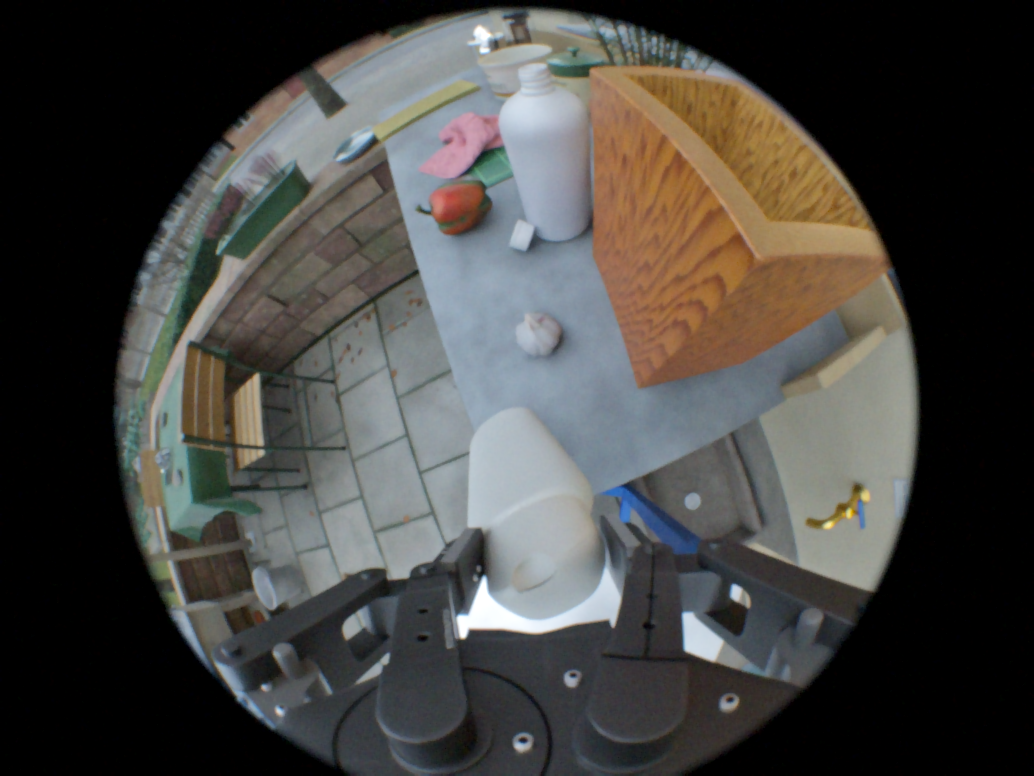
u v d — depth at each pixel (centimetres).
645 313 20.5
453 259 36.6
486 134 35.4
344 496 135.8
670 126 8.2
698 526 89.8
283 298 114.6
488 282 34.8
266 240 79.5
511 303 33.6
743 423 25.8
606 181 18.0
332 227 93.9
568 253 32.9
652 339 20.6
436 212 31.1
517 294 33.6
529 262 33.9
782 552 66.8
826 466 42.7
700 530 89.3
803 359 24.5
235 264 86.4
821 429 42.7
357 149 67.3
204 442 65.2
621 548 8.0
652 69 9.1
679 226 11.2
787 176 9.8
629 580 5.2
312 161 222.6
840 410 35.5
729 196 7.3
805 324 14.7
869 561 26.1
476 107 43.1
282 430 154.8
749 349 19.9
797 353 24.8
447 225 33.4
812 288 8.9
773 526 71.2
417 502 125.5
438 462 125.6
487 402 32.6
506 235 35.3
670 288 14.8
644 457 28.0
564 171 22.2
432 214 31.6
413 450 129.6
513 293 33.8
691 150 7.9
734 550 5.8
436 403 129.6
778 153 9.2
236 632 111.8
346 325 151.1
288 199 71.9
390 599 6.8
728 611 5.6
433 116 46.0
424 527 123.1
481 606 27.6
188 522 82.0
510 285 34.0
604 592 25.1
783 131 7.4
